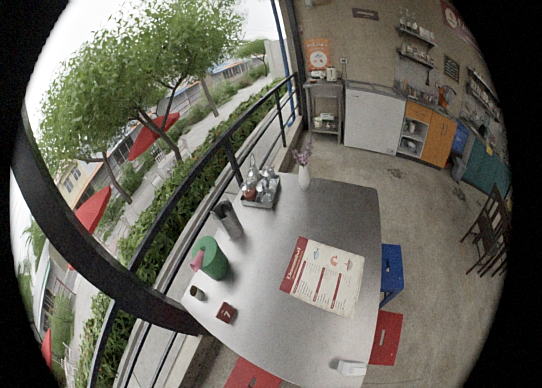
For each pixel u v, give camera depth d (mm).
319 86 1705
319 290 461
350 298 405
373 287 392
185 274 1500
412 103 1025
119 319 938
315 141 2371
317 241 576
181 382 631
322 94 1782
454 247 583
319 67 1912
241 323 458
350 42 1373
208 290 564
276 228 669
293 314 438
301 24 1523
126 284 332
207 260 505
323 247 552
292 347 371
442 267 610
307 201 711
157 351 948
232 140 2813
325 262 515
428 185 1172
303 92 2245
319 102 2335
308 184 728
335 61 1714
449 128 705
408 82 1159
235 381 503
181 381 633
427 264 745
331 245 547
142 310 380
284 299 479
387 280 587
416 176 1336
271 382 478
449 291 430
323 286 465
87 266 199
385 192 1402
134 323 1141
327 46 1605
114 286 286
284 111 3577
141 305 380
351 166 1810
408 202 1201
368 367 563
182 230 2037
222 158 2643
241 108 3344
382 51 1159
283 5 1376
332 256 519
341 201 653
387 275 603
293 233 631
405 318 629
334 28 1344
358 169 1742
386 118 1407
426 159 1262
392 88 1365
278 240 631
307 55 1860
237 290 541
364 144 1844
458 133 626
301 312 435
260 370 528
